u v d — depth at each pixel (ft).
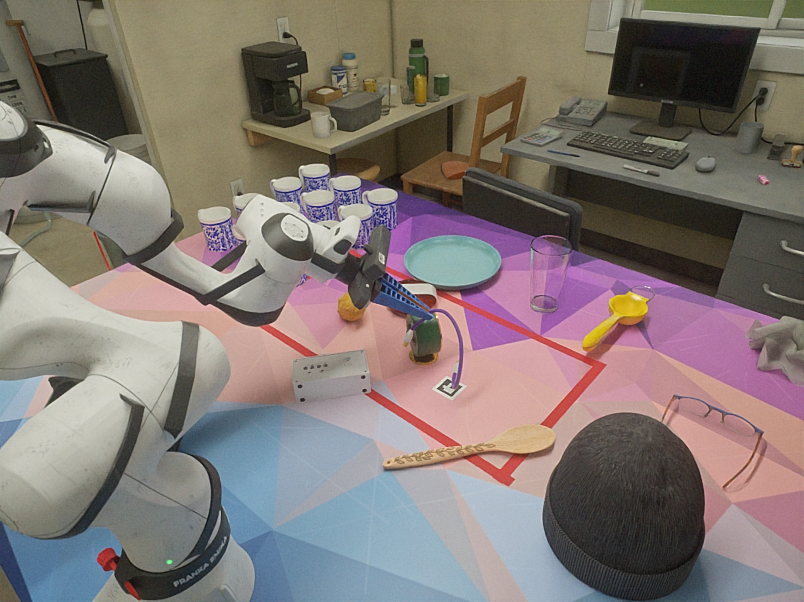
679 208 8.408
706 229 8.297
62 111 11.914
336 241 3.073
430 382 3.576
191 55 8.086
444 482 2.958
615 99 8.816
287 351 3.873
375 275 3.073
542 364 3.681
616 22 8.555
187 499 2.034
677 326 3.960
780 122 7.582
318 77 9.965
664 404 3.360
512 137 9.317
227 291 2.843
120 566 2.169
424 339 3.532
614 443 2.340
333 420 3.339
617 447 2.323
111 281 4.687
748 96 7.679
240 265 2.893
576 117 8.438
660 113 8.069
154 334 1.943
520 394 3.464
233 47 8.537
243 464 3.097
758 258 6.395
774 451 3.058
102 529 2.803
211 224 4.864
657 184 6.675
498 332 3.968
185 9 7.803
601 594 2.462
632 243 9.719
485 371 3.644
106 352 1.851
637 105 8.647
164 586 2.135
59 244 11.017
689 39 7.329
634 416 2.453
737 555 2.590
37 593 2.553
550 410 3.349
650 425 2.389
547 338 3.897
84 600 2.518
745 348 3.748
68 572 2.628
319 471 3.041
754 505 2.795
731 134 7.900
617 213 9.656
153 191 2.465
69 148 2.293
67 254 10.682
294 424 3.323
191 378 1.894
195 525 2.103
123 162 2.411
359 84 10.724
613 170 7.020
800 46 7.093
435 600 2.462
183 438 3.265
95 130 12.335
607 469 2.302
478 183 5.774
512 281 4.493
